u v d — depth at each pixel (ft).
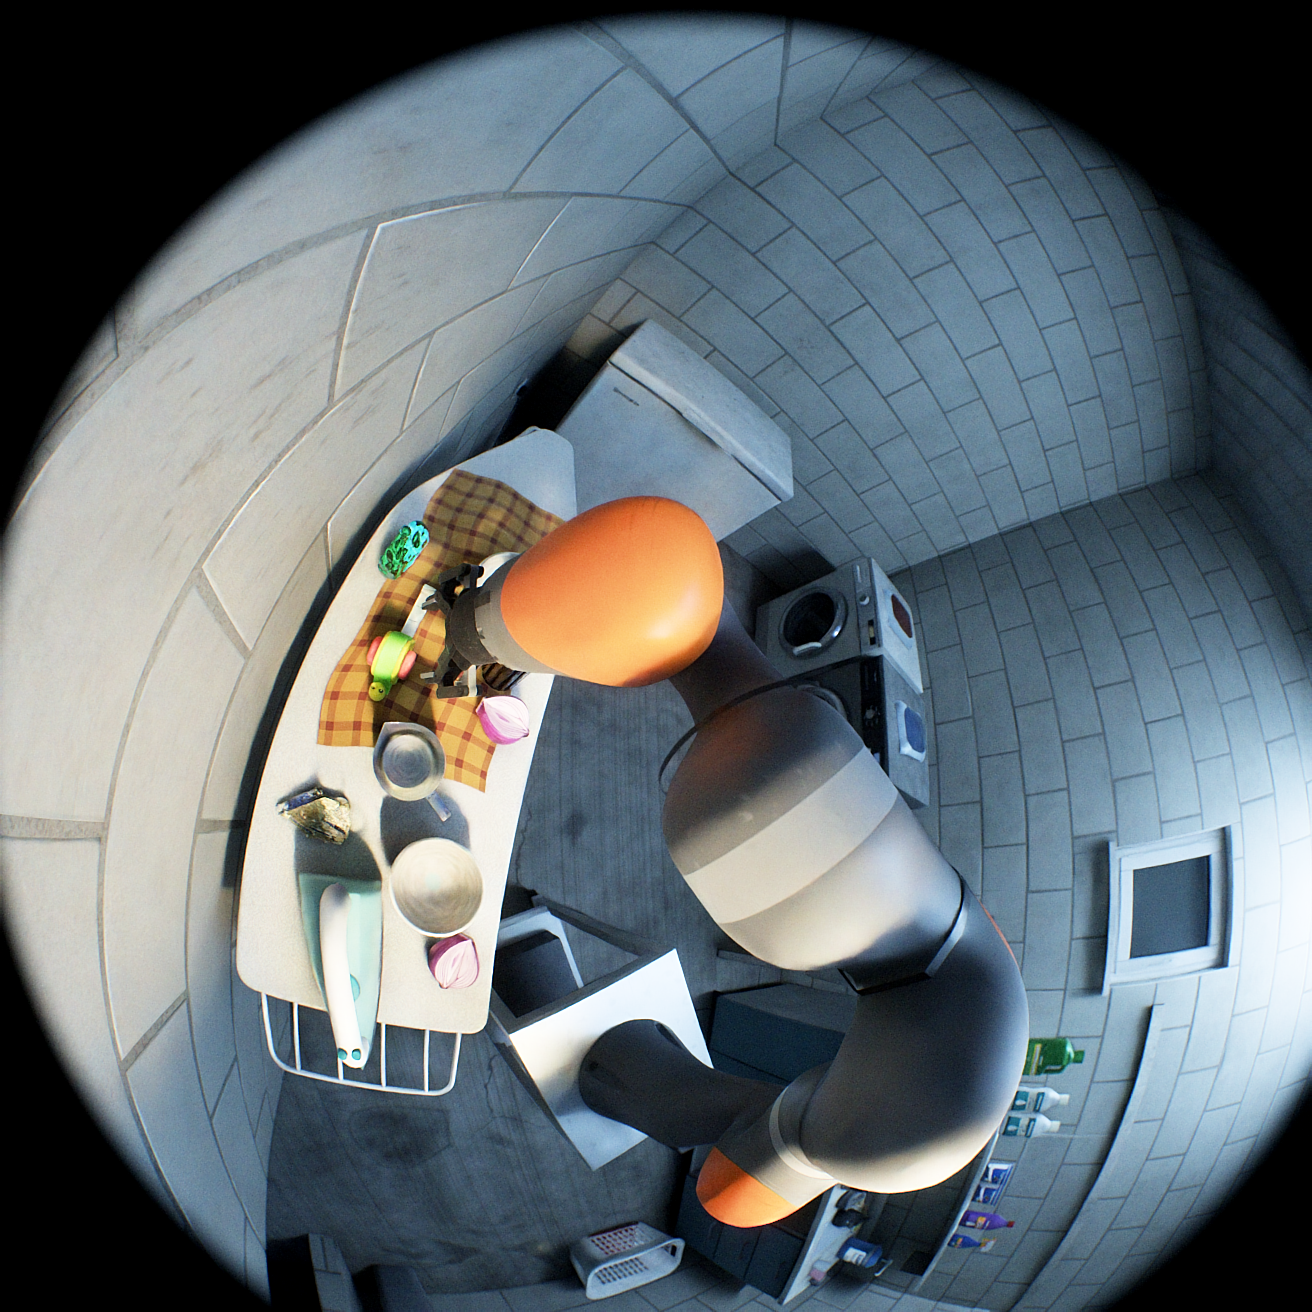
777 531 7.785
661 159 0.777
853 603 6.528
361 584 1.472
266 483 0.656
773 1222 2.913
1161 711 3.371
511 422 5.246
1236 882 1.723
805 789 0.604
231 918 1.089
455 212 0.402
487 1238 2.112
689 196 1.810
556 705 5.171
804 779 0.609
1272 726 1.601
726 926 0.680
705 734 0.815
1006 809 5.097
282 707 1.616
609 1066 1.803
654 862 5.707
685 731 6.576
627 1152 4.072
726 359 4.517
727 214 2.296
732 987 6.172
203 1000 0.608
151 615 0.352
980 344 3.152
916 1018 0.582
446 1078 3.048
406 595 1.628
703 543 0.717
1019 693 5.424
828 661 6.572
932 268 2.361
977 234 1.568
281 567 1.038
